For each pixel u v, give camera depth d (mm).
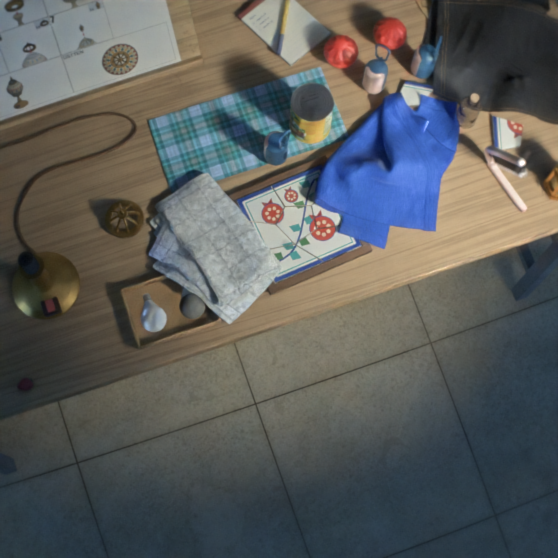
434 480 2577
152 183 1867
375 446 2600
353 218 1834
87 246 1835
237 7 1965
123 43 1855
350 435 2607
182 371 2647
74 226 1844
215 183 1844
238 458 2589
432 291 2708
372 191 1844
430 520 2550
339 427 2612
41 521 2540
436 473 2582
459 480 2577
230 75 1926
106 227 1844
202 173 1871
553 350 2668
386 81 1925
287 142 1797
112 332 1794
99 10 1791
